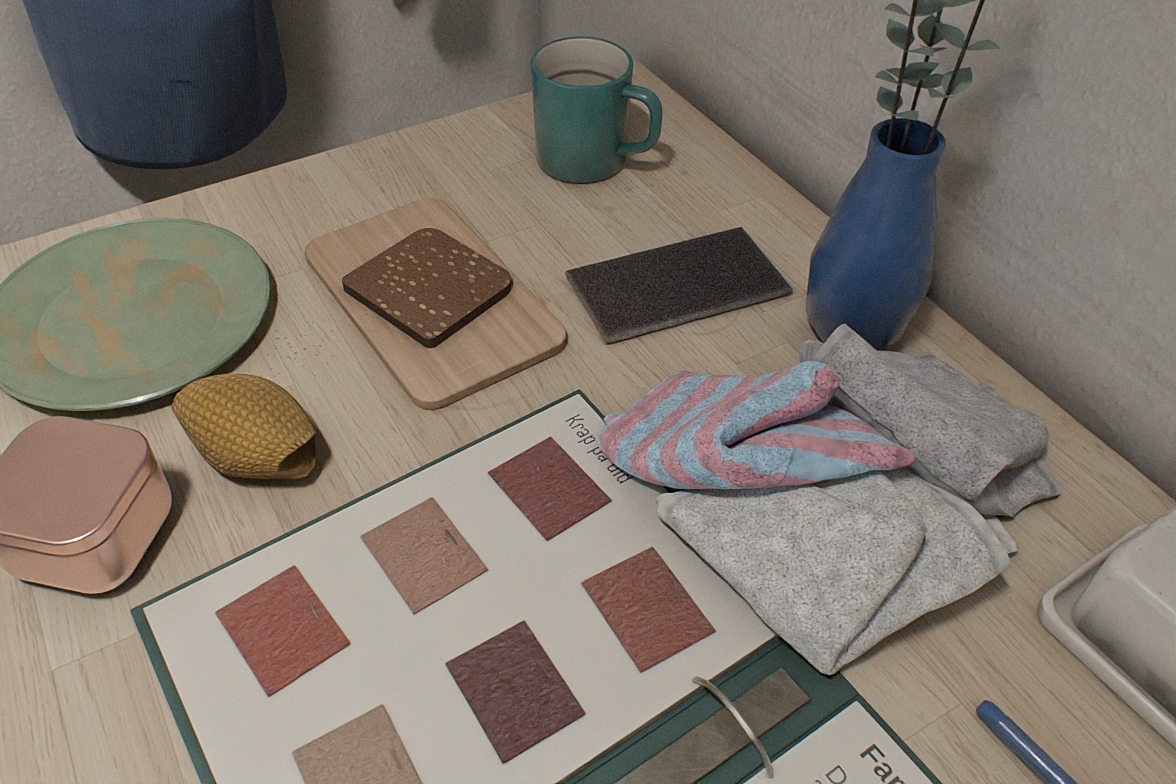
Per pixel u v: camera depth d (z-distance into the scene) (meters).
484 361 0.668
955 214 0.700
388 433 0.636
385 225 0.769
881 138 0.606
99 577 0.530
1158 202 0.562
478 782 0.474
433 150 0.858
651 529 0.576
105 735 0.498
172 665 0.514
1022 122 0.623
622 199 0.812
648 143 0.794
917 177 0.585
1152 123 0.549
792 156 0.837
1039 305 0.663
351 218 0.791
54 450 0.545
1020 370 0.699
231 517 0.590
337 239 0.757
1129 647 0.510
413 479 0.599
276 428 0.578
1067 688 0.520
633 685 0.509
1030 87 0.609
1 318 0.686
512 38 1.156
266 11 0.907
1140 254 0.584
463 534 0.572
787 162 0.846
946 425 0.557
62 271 0.725
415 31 1.086
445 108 1.170
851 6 0.716
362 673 0.512
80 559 0.515
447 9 1.089
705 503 0.556
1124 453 0.646
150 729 0.500
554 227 0.786
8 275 0.739
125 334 0.686
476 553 0.563
